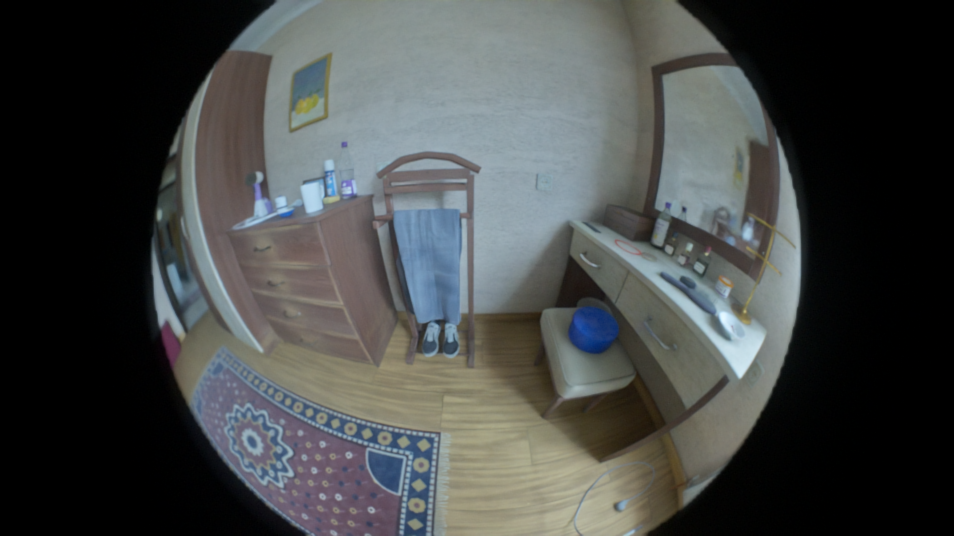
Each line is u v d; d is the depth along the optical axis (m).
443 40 0.584
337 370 0.869
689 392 0.220
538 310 1.318
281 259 0.600
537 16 0.490
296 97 0.606
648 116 0.639
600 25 0.454
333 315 0.732
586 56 0.590
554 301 1.284
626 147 0.813
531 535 0.196
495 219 1.023
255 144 0.621
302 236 0.557
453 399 0.817
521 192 0.957
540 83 0.697
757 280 0.161
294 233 0.550
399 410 0.732
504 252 1.111
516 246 1.094
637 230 0.696
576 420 0.668
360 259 0.846
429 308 0.812
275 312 0.758
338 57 0.552
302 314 0.744
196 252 0.378
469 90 0.724
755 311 0.178
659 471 0.260
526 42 0.586
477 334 1.228
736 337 0.151
